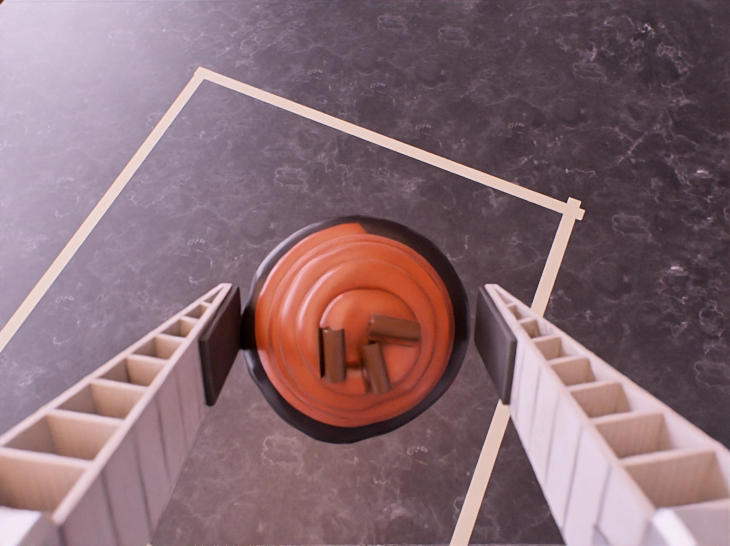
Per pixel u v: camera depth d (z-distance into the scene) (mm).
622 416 83
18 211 567
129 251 546
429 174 577
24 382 494
